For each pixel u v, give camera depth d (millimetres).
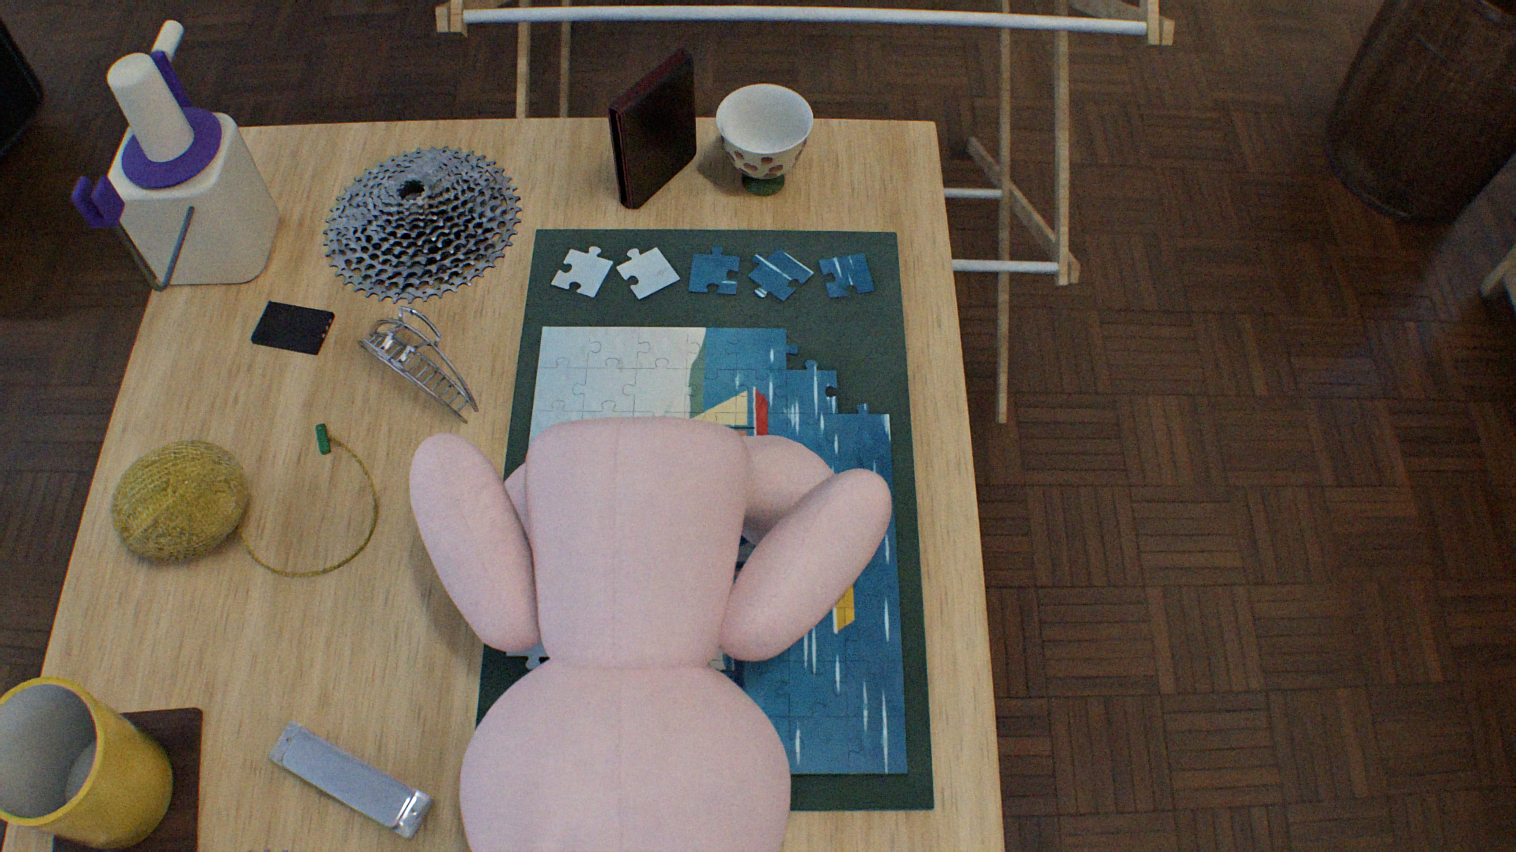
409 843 617
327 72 1967
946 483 732
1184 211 1806
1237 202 1819
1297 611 1462
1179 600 1472
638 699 517
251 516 718
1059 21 962
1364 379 1647
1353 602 1467
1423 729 1375
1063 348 1670
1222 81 1965
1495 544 1507
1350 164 1803
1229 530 1523
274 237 833
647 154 807
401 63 1974
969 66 1967
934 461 739
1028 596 1477
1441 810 1321
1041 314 1700
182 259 780
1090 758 1369
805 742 642
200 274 796
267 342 778
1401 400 1629
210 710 653
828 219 839
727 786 507
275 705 656
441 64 1971
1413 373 1653
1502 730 1370
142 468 657
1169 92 1946
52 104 1950
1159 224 1791
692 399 754
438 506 557
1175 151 1873
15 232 1794
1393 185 1748
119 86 660
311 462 738
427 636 679
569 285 802
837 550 560
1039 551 1509
